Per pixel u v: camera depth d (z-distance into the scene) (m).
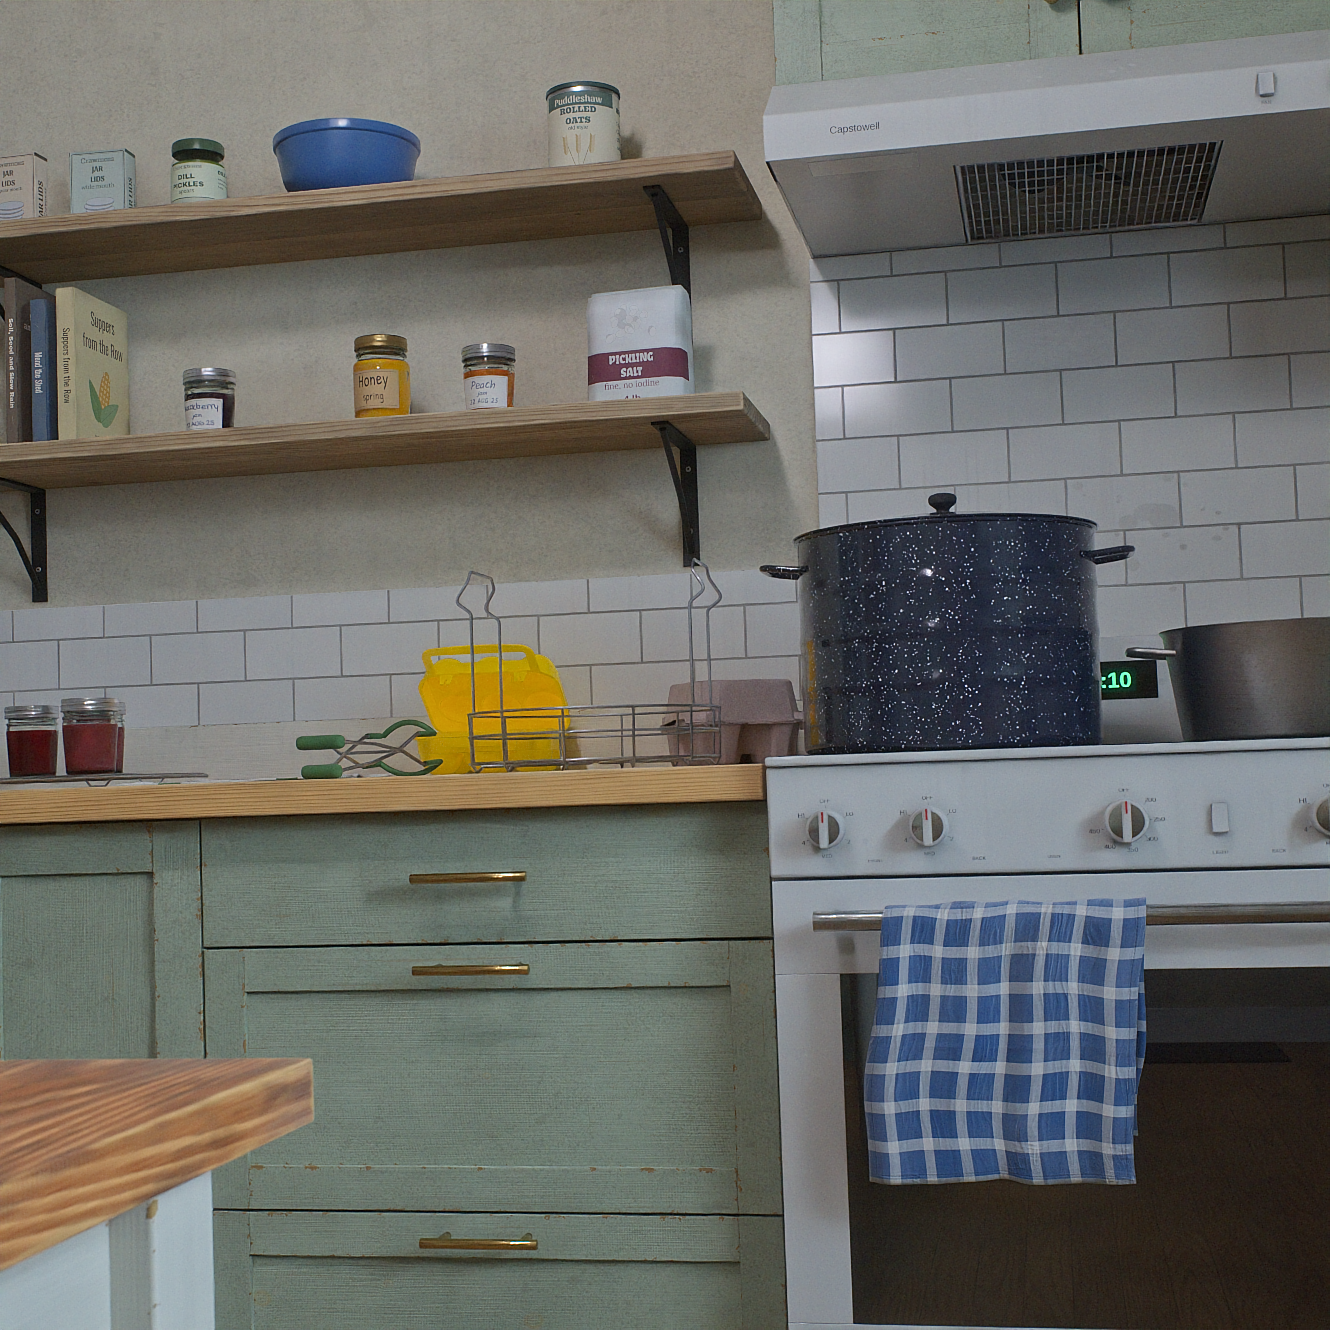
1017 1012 1.985
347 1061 2.268
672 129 2.836
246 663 2.921
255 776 2.897
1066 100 2.267
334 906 2.272
